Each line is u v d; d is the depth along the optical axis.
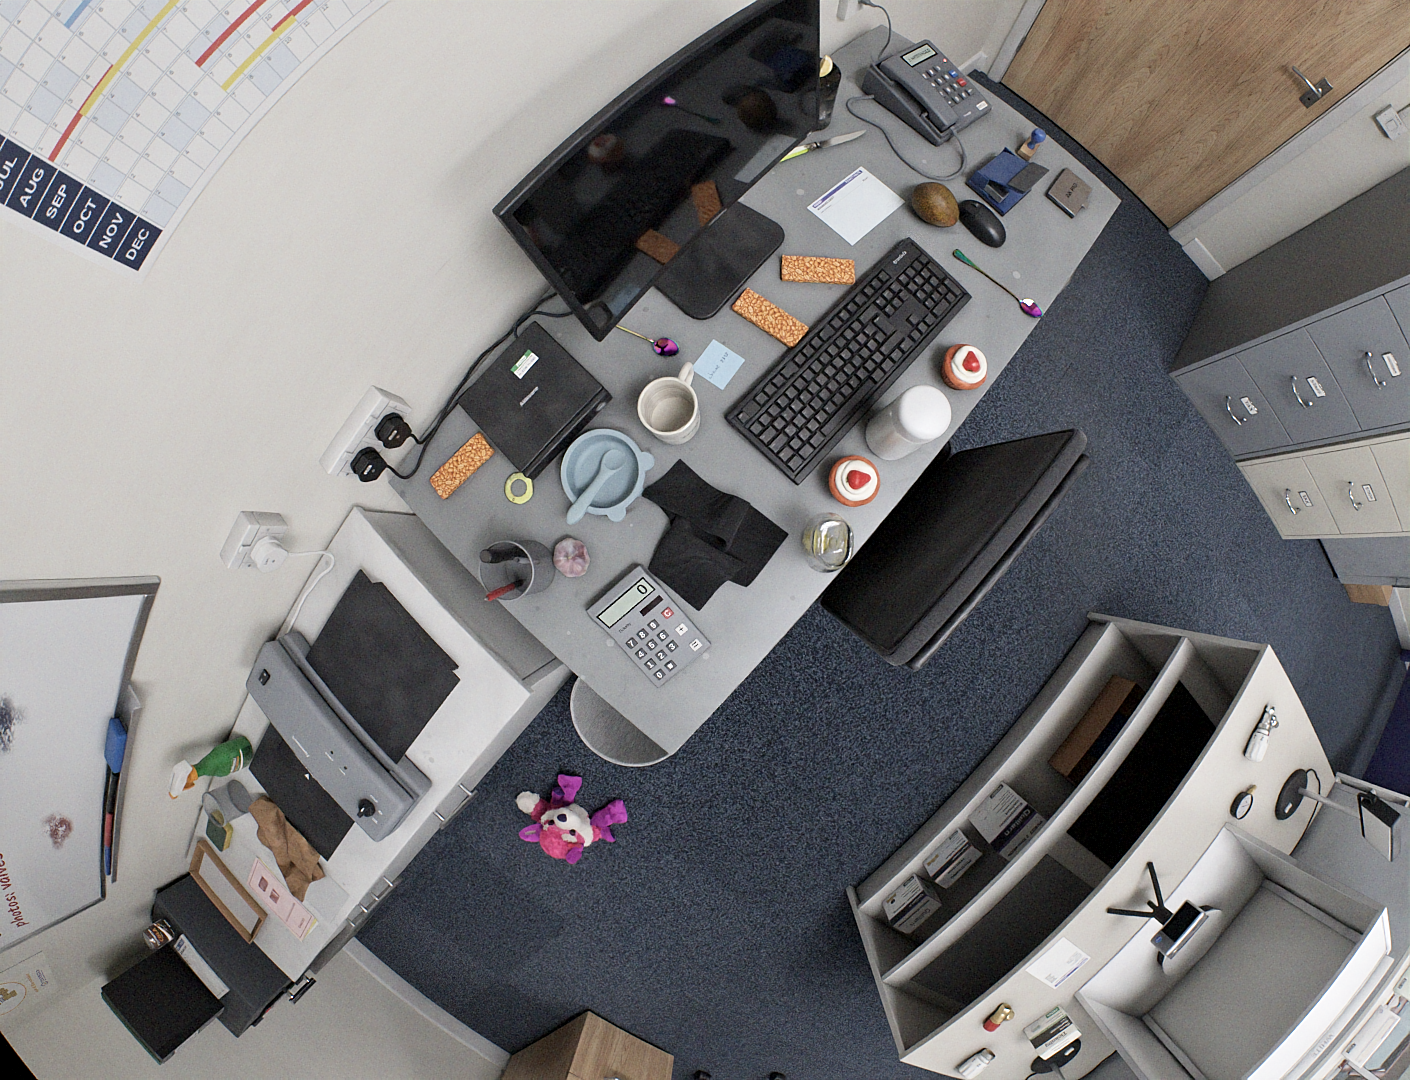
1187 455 1.575
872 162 0.862
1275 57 0.656
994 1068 0.733
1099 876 1.034
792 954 1.482
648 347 0.842
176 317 0.319
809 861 1.504
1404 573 1.069
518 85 0.487
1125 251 1.615
